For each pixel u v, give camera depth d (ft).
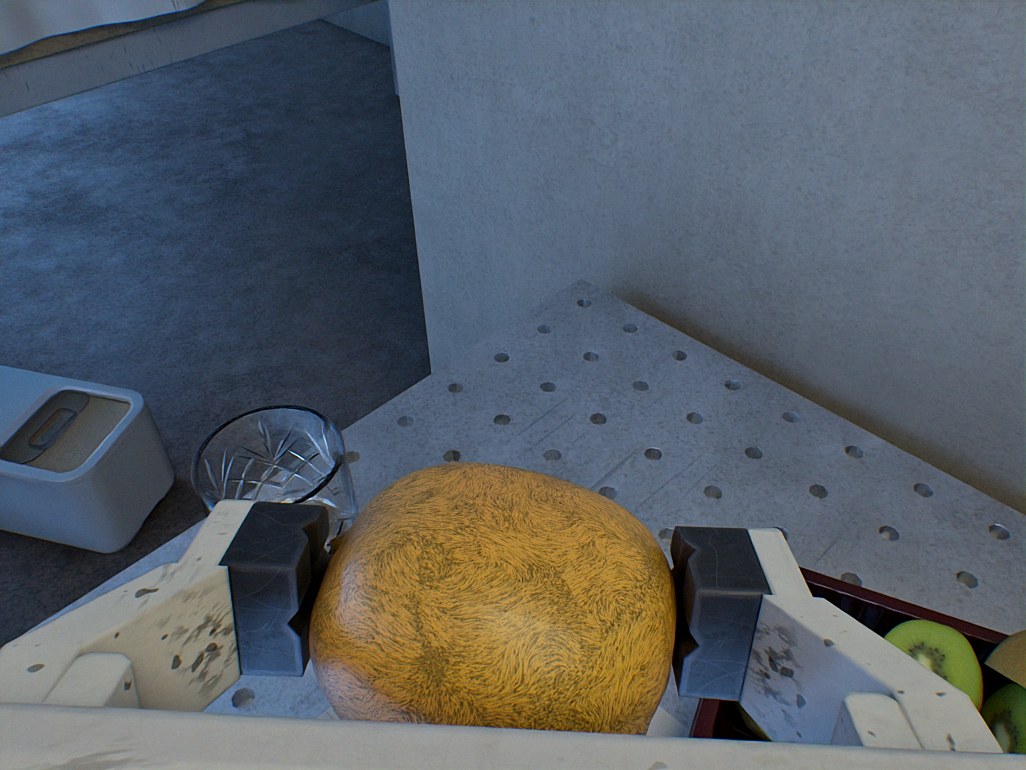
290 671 0.355
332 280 6.746
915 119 1.647
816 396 2.187
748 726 1.351
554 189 2.512
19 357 6.060
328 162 8.244
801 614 0.321
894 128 1.686
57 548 4.792
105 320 6.378
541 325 2.266
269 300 6.552
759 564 0.352
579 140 2.334
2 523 4.758
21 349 6.128
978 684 1.315
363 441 1.945
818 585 1.499
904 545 1.713
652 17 1.962
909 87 1.625
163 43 3.114
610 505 0.377
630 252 2.415
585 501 0.369
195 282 6.741
